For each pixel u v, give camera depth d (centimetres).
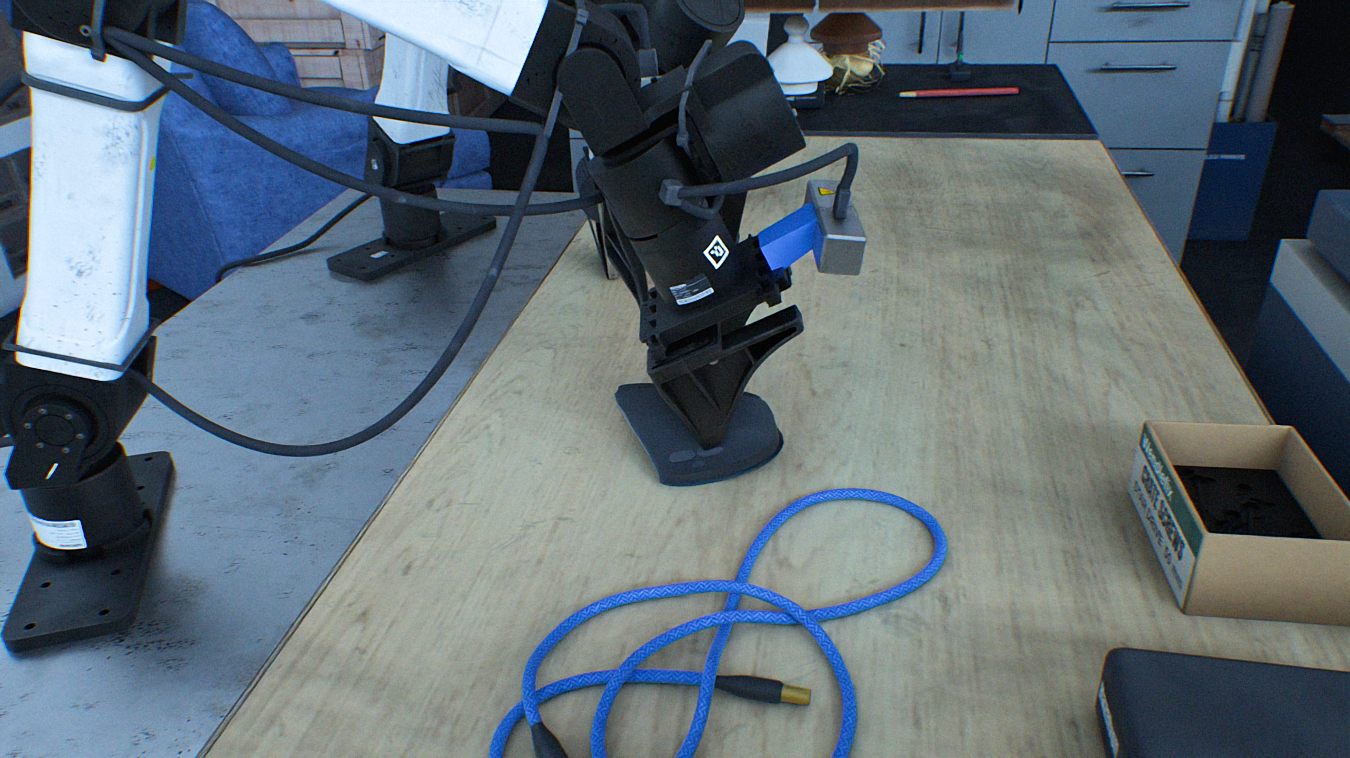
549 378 85.6
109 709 59.7
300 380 93.1
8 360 62.7
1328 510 60.6
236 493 77.9
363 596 62.6
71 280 61.5
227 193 254.5
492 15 56.2
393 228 116.7
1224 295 295.6
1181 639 57.6
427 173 113.4
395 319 103.6
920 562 63.8
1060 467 72.3
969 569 63.1
